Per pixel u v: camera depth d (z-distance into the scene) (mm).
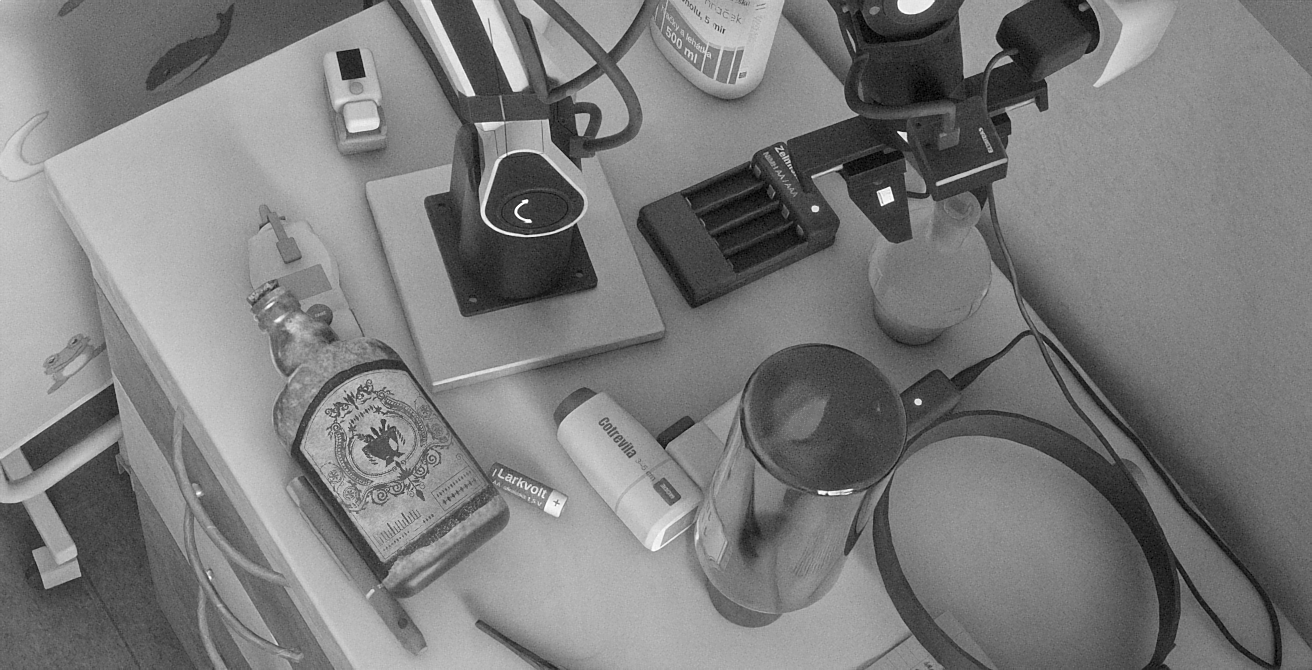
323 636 1256
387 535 1211
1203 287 1227
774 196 1361
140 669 2137
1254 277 1180
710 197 1368
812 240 1341
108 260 1353
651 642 1226
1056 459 1283
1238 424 1254
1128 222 1266
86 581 2185
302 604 1270
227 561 1578
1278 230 1143
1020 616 1235
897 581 1218
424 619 1232
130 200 1376
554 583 1244
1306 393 1182
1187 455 1316
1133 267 1282
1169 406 1311
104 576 2188
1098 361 1362
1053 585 1245
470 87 1144
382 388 1229
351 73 1385
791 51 1444
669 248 1337
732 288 1340
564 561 1251
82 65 1627
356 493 1214
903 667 1218
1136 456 1289
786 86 1429
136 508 2228
